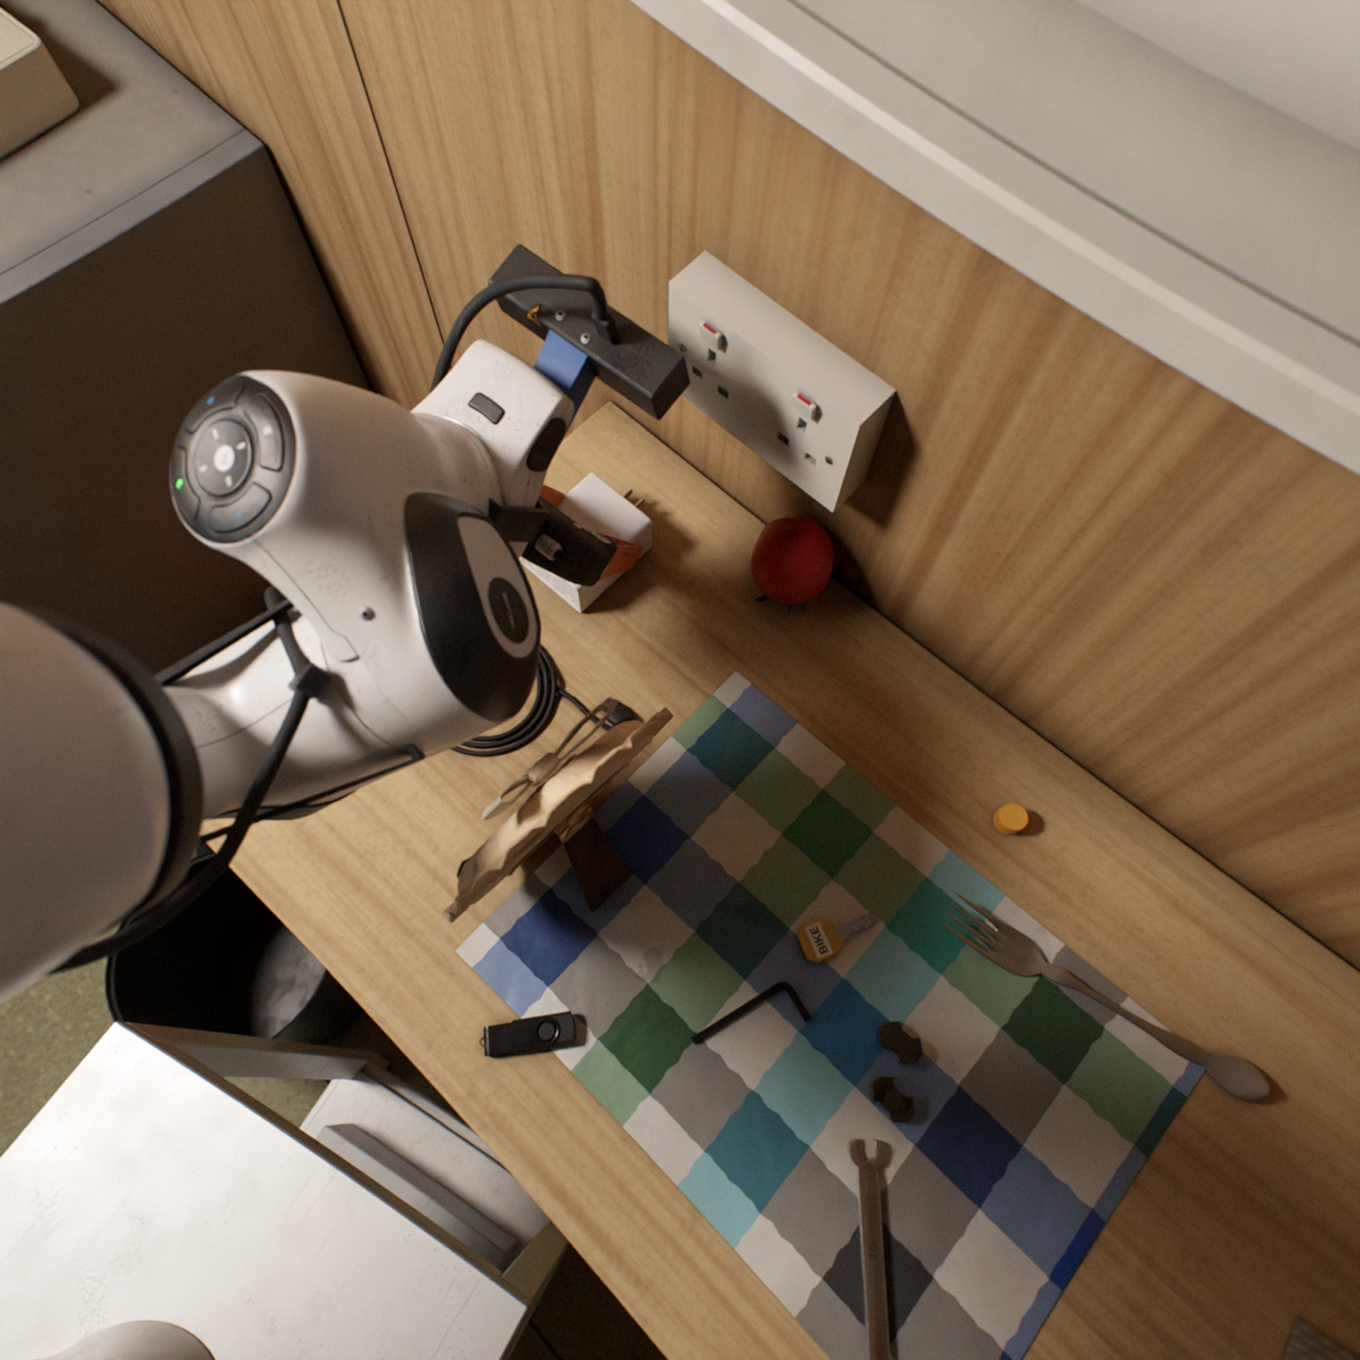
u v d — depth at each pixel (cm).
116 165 92.2
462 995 61.9
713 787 67.2
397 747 45.1
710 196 55.2
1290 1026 62.3
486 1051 60.0
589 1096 59.8
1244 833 61.8
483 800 66.7
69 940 25.1
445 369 55.6
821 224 50.7
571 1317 133.6
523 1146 58.8
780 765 67.9
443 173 74.6
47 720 23.9
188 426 41.3
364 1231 71.8
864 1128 59.4
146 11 93.6
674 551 74.3
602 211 63.3
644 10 46.5
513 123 64.0
